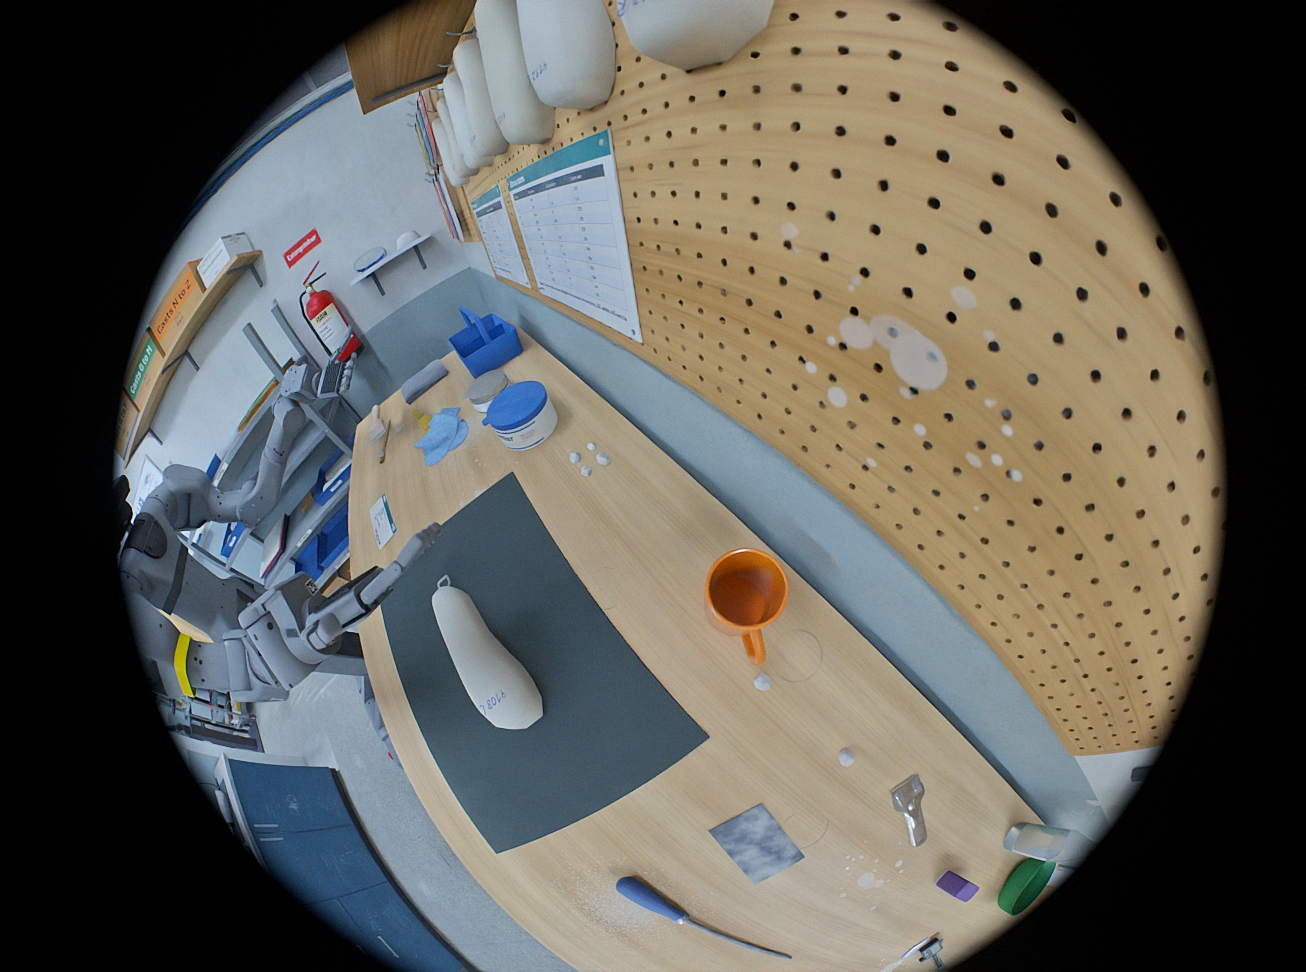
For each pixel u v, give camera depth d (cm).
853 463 20.3
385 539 43.8
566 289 39.2
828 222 10.7
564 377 63.2
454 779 22.5
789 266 14.5
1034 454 8.2
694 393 35.8
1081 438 5.3
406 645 32.9
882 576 26.4
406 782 68.7
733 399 27.5
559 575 38.9
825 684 29.1
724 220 15.1
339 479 92.9
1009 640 12.8
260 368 48.2
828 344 16.2
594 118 13.0
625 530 42.4
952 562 16.0
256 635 8.7
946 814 13.9
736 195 13.1
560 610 36.3
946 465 13.6
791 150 8.6
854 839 16.3
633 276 26.5
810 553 35.8
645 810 22.5
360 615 17.0
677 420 43.7
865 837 16.1
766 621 25.8
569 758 26.0
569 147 17.0
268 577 68.4
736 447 35.8
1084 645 5.8
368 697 64.6
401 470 53.4
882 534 21.4
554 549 41.0
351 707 85.5
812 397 20.0
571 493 46.4
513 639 34.2
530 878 14.9
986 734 18.2
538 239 34.9
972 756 17.9
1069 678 6.7
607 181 18.3
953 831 11.4
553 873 16.0
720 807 22.2
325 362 79.1
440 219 79.9
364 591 16.4
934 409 12.7
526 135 15.4
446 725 26.9
